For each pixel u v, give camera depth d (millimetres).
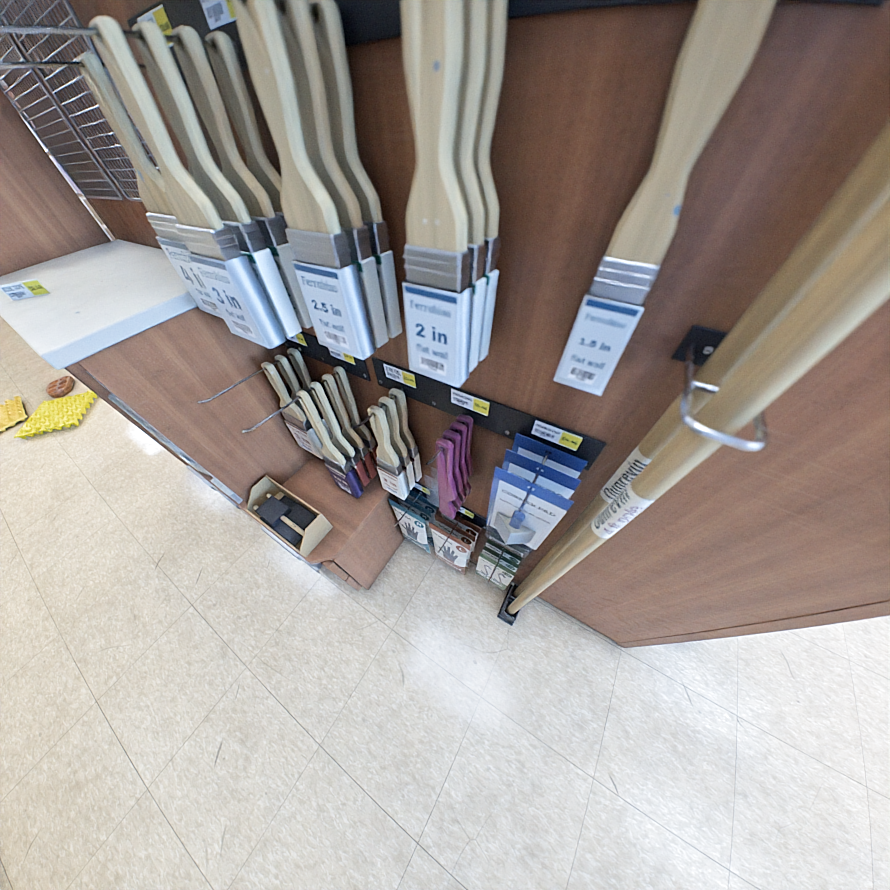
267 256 300
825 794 576
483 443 463
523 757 651
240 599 886
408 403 498
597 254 214
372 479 751
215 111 233
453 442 396
